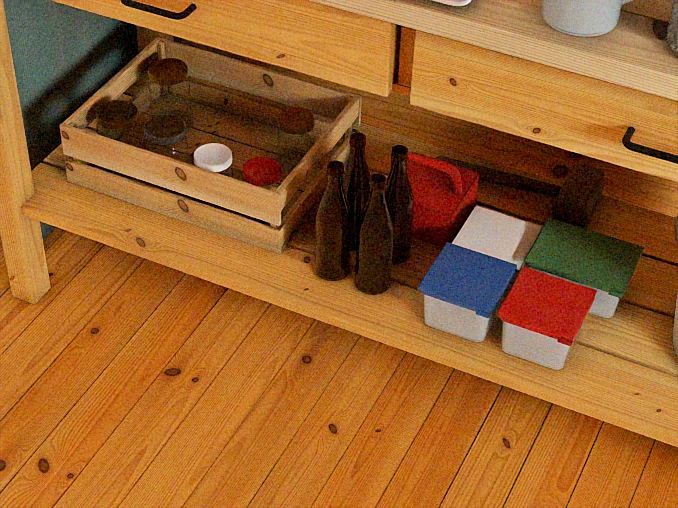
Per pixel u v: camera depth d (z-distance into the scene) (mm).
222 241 2287
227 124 2530
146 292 2535
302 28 1780
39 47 2414
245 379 2370
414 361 2412
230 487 2185
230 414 2306
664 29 1638
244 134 2507
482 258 2134
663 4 1683
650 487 2204
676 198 2399
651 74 1570
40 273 2481
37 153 2519
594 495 2190
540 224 2340
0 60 2153
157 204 2326
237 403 2326
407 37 1739
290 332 2462
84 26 2532
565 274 2127
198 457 2232
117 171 2320
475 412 2322
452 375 2389
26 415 2294
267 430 2280
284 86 2460
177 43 2520
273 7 1780
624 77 1590
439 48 1700
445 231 2263
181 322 2475
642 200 2436
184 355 2410
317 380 2372
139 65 2485
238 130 2516
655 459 2250
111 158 2306
